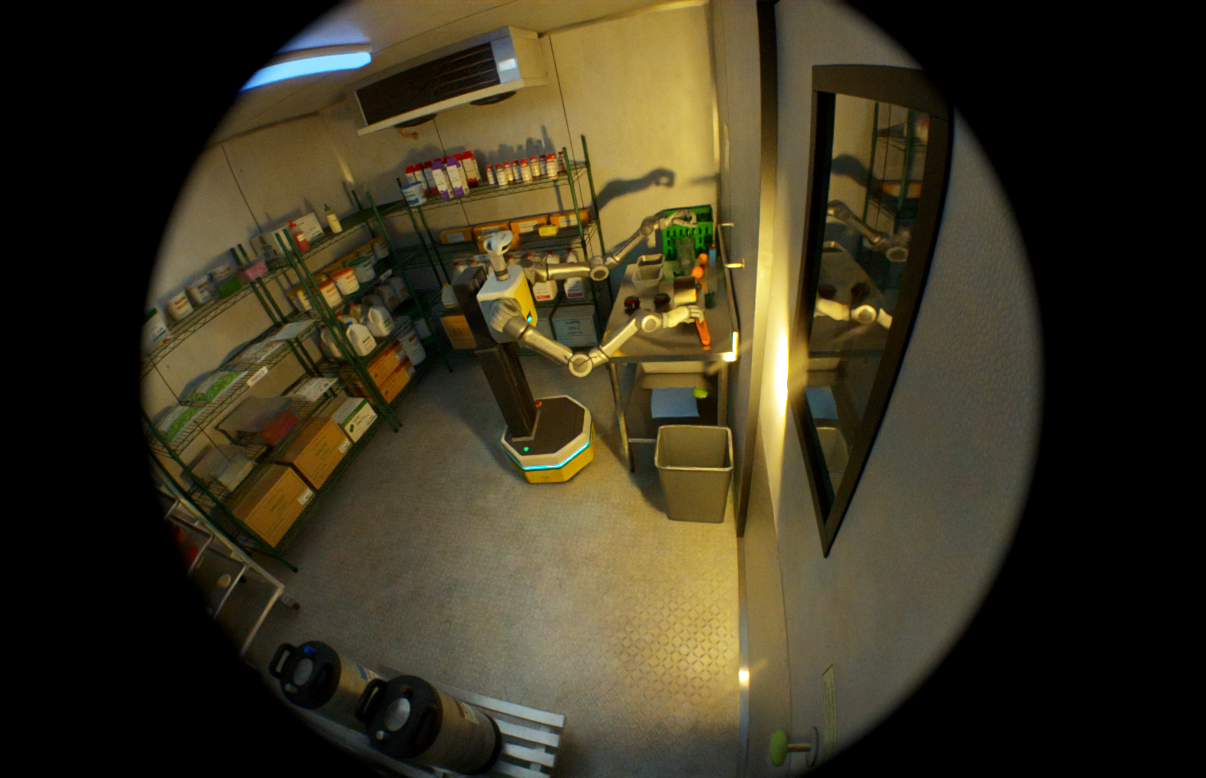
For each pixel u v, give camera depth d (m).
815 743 0.473
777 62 0.743
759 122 0.862
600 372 3.145
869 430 0.411
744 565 1.751
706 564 1.792
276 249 2.300
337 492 2.597
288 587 2.034
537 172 2.474
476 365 3.584
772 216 0.957
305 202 2.744
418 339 3.403
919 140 1.027
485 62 2.001
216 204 2.083
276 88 1.500
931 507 0.285
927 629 0.264
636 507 2.110
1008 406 0.196
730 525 1.924
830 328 0.742
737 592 1.661
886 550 0.363
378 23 1.194
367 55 1.429
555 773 1.234
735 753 1.189
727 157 1.838
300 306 2.563
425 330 3.606
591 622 1.679
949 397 0.265
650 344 1.777
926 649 0.257
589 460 2.374
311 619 1.860
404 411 3.218
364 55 1.414
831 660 0.494
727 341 1.686
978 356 0.228
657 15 2.085
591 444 2.383
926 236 0.280
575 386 3.059
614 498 2.181
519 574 1.922
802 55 0.561
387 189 3.140
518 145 2.738
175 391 1.893
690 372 2.462
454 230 3.136
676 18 2.075
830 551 0.546
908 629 0.297
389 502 2.449
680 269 2.359
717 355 1.637
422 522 2.280
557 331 3.098
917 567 0.298
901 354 0.337
